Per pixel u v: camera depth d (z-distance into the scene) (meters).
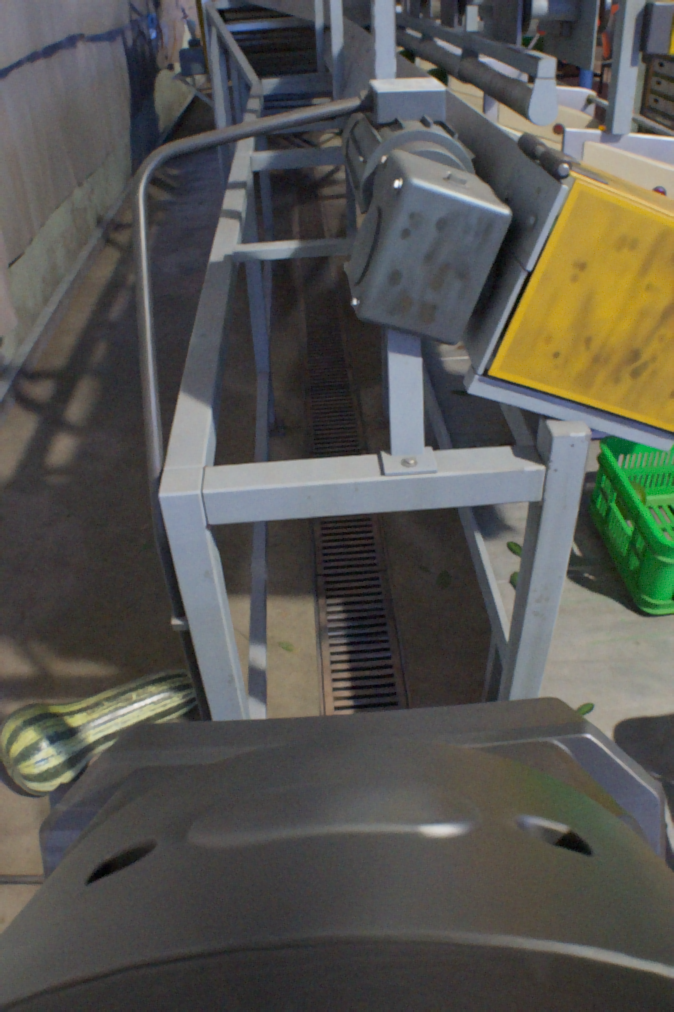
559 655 1.120
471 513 1.357
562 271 0.587
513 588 1.237
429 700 1.478
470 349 0.673
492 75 1.220
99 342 2.837
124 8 3.911
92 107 3.653
